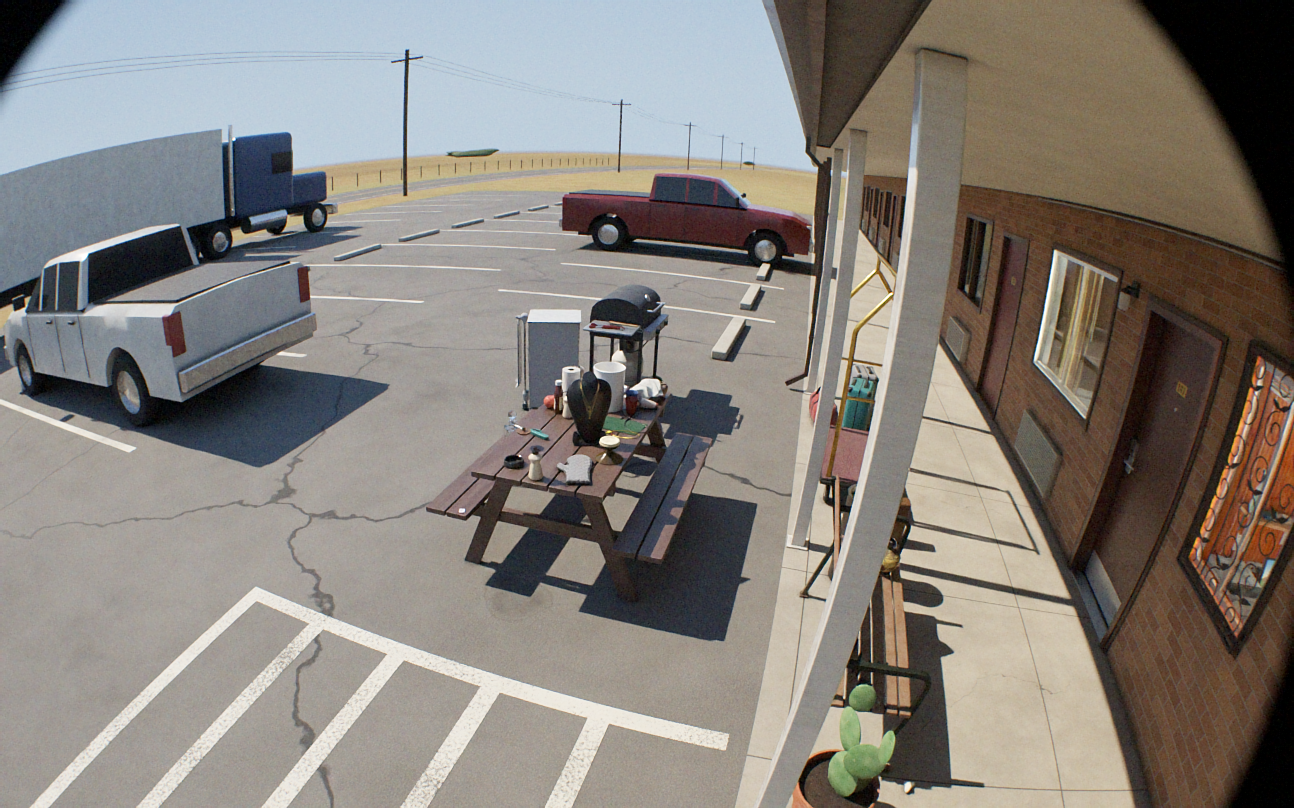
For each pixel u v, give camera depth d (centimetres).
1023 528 428.1
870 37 91.8
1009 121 132.3
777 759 166.7
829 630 141.9
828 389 355.0
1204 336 220.3
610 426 386.2
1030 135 143.8
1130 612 277.8
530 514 358.6
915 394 112.4
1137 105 64.2
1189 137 64.8
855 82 148.0
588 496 316.7
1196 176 91.7
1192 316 234.8
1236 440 192.0
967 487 485.3
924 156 92.4
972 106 128.0
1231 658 166.5
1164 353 283.0
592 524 341.1
